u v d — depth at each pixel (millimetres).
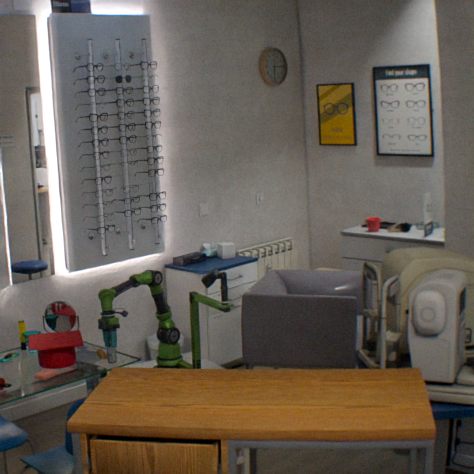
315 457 3987
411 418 2060
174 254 5598
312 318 4500
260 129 6076
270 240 6233
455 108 3410
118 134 5101
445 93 3439
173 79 5485
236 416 2222
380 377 2403
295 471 3855
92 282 5166
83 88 4907
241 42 5889
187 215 5650
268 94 6112
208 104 5710
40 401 4954
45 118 4858
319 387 2380
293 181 6366
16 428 3575
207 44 5668
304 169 6447
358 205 6108
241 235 6017
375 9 5698
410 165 5679
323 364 4513
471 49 3293
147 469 2227
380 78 5761
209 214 5787
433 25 5331
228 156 5872
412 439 1995
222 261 5477
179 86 5524
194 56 5595
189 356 4173
